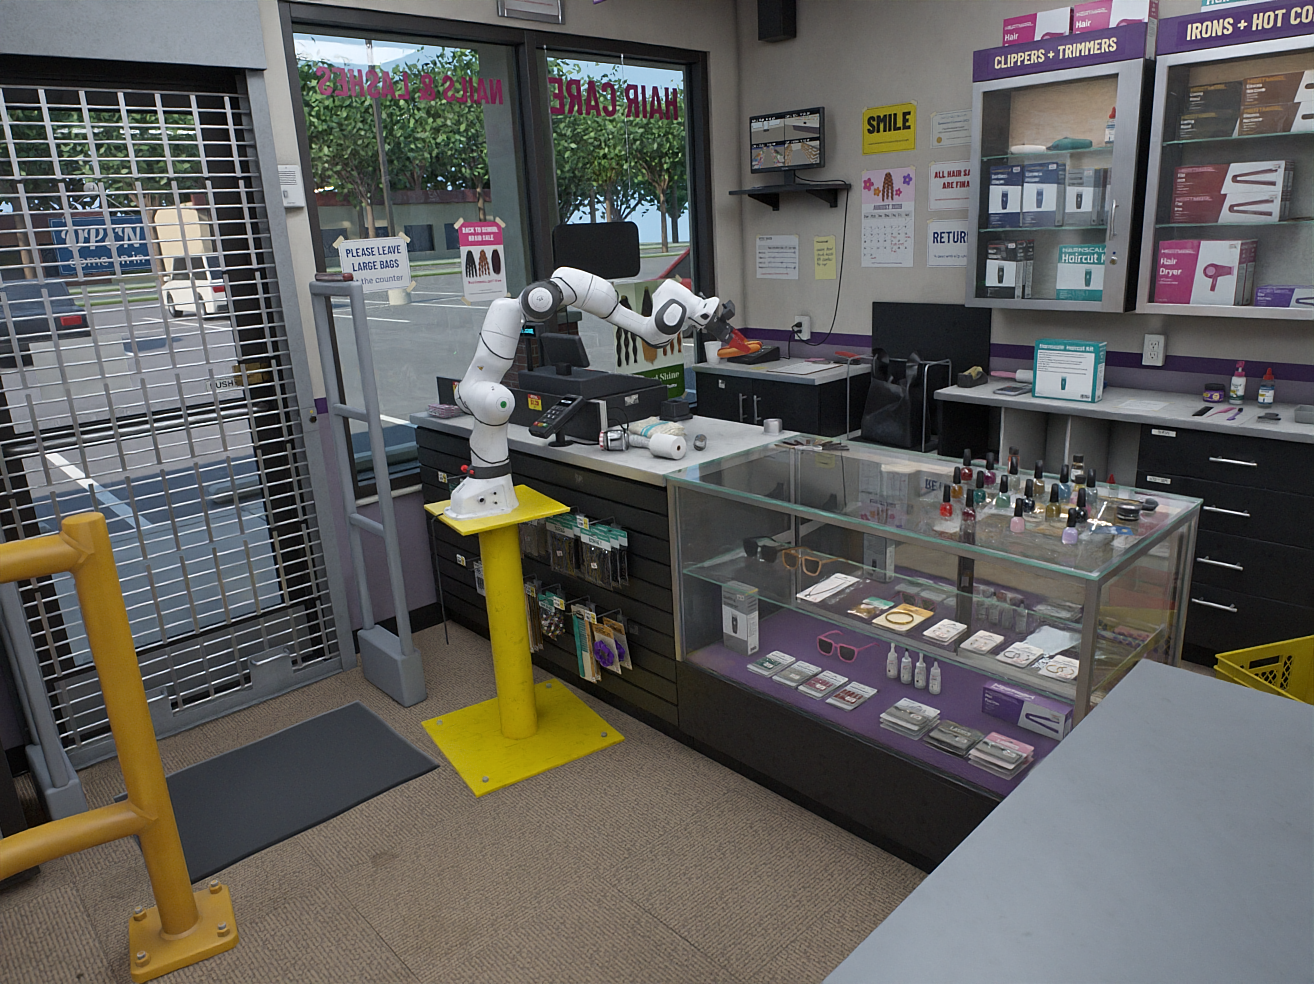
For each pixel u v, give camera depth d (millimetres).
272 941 2118
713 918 2131
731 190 4609
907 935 1025
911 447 3894
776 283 4635
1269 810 1198
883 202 4076
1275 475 2806
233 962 2058
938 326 4008
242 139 3005
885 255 4132
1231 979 938
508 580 2761
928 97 3804
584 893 2234
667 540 2610
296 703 3230
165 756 2924
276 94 3033
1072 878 1098
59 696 2953
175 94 2886
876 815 2242
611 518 2765
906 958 993
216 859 2405
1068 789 1269
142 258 2801
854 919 2105
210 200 2907
